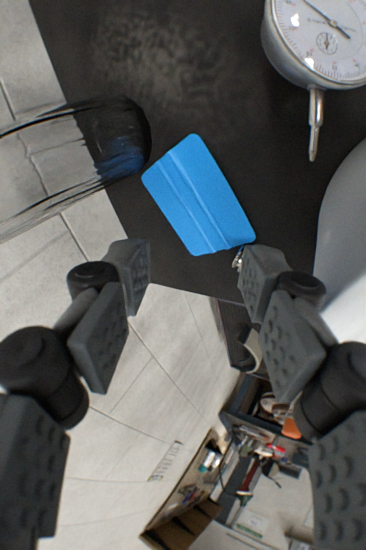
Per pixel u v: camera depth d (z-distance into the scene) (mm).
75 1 90
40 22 113
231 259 205
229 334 678
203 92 116
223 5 69
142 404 538
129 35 104
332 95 79
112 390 438
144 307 496
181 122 140
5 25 134
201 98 120
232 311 585
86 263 52
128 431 499
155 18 89
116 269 53
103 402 417
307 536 1872
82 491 362
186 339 686
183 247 232
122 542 525
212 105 120
